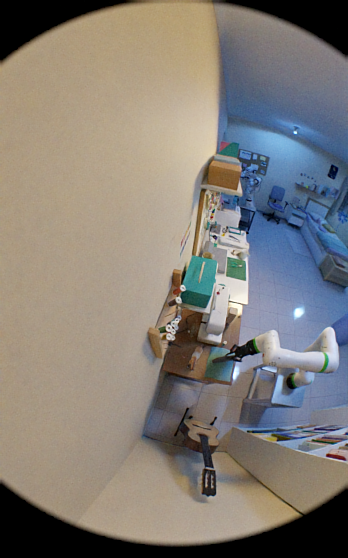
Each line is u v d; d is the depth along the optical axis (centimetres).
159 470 47.1
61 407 11.1
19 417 5.3
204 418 121.1
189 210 63.1
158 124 18.0
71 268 12.5
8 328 6.4
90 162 10.5
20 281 7.4
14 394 5.7
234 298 138.7
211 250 165.4
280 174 331.3
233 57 38.3
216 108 66.3
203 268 86.5
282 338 182.1
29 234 7.5
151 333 43.6
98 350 19.4
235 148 119.5
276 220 391.4
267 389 137.9
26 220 6.9
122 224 19.4
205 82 29.6
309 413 103.2
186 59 13.4
